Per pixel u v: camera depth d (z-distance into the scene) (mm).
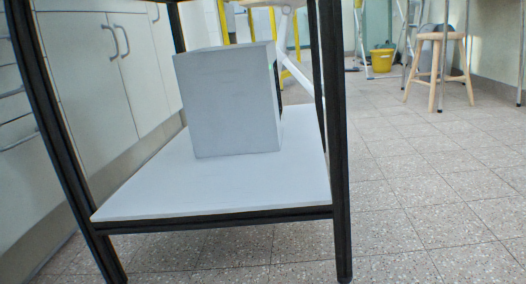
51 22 862
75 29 978
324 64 512
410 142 1461
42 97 523
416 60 1981
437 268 722
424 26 2673
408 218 919
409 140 1485
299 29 7524
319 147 880
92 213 648
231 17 3544
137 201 679
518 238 779
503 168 1140
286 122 1140
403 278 706
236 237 907
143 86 1449
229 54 774
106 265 680
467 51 2380
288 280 734
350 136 1610
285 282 729
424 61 2652
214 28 2436
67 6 935
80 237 962
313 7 1190
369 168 1246
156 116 1562
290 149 886
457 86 2475
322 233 888
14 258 736
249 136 861
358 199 1039
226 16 3288
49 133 559
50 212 895
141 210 640
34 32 501
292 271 760
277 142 870
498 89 2096
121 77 1262
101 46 1128
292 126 1088
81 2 1008
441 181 1098
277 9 4850
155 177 790
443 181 1097
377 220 921
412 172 1181
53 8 869
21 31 474
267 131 856
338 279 710
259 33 4998
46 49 844
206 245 884
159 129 1721
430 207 957
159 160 900
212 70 788
